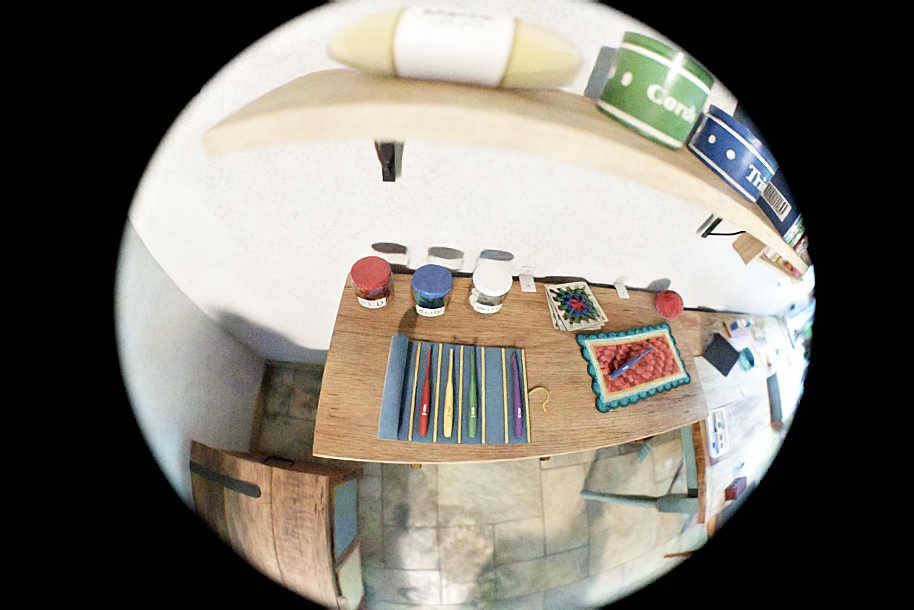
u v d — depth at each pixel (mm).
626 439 390
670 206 384
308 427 1014
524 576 744
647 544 809
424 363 422
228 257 460
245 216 375
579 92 238
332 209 391
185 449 459
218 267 484
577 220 429
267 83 190
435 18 93
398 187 366
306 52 170
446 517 896
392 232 447
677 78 103
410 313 472
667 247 482
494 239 471
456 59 118
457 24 96
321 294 610
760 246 360
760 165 129
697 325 680
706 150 177
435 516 893
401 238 461
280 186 337
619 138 131
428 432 363
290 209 379
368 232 443
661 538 820
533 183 366
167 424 410
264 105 106
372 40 102
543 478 1035
